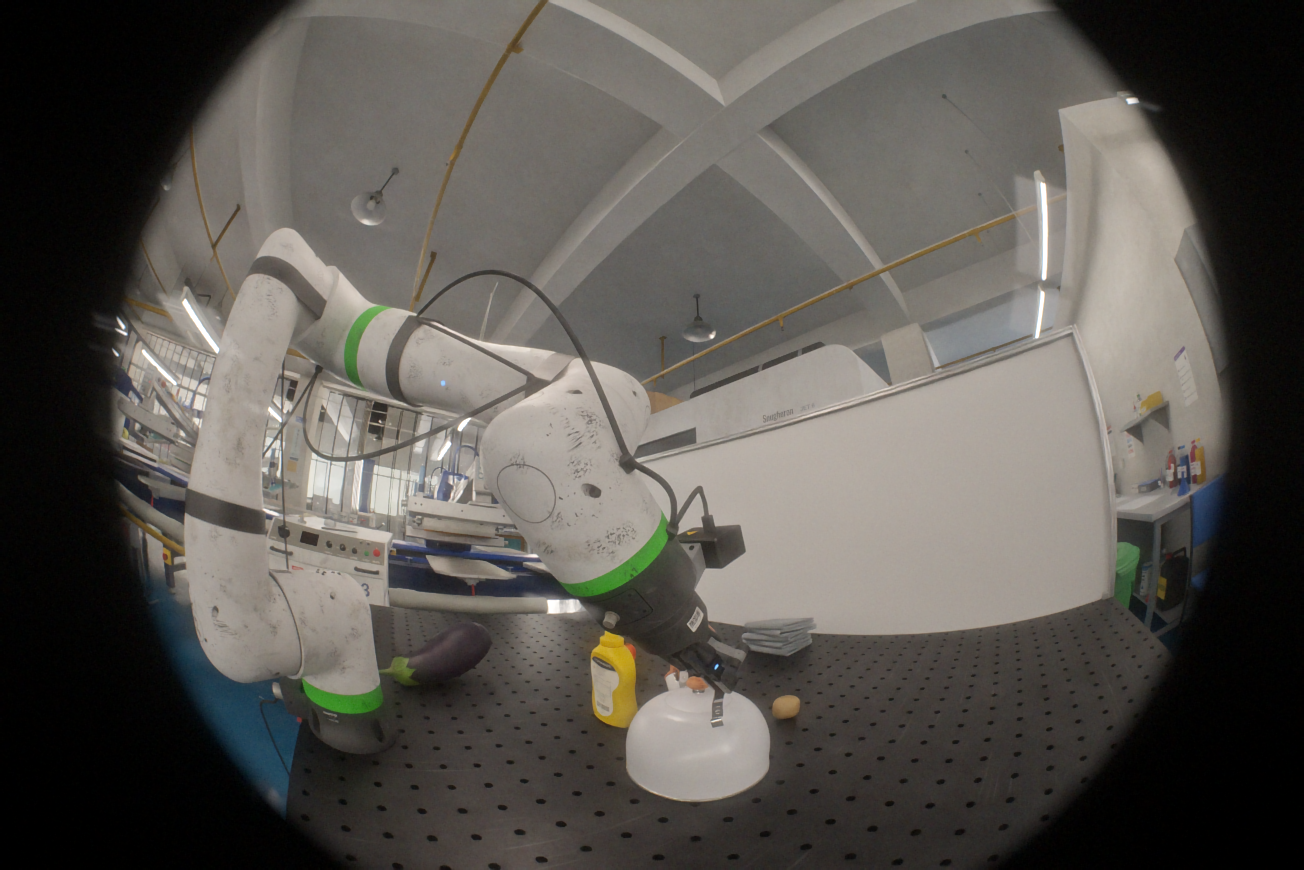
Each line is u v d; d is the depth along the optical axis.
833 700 0.487
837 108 2.019
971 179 2.266
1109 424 1.551
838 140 2.338
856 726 0.371
